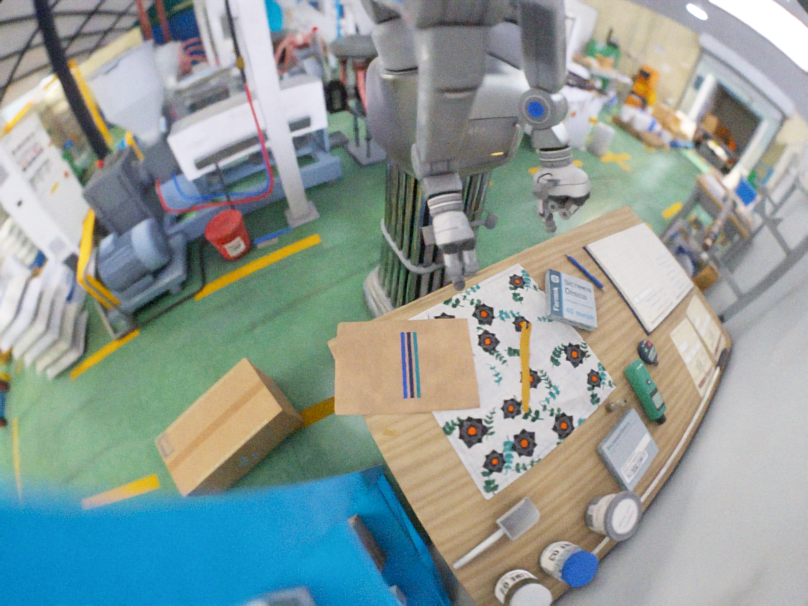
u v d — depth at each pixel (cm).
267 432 104.7
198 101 281.1
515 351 53.0
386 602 16.2
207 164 152.6
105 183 109.3
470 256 44.7
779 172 140.7
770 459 14.9
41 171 87.1
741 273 86.7
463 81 22.9
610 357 52.5
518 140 60.7
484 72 22.4
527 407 47.3
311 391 135.7
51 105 239.8
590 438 44.5
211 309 156.7
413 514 109.3
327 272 170.1
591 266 64.6
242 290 163.5
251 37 79.0
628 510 30.7
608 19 366.7
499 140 57.4
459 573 34.1
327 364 142.7
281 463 118.1
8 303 62.9
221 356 142.5
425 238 47.8
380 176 218.3
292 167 155.2
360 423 129.2
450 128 32.3
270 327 151.9
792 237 38.4
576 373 50.7
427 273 98.6
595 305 58.8
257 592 5.6
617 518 30.4
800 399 13.8
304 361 143.1
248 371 108.8
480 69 21.9
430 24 17.0
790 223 43.1
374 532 56.0
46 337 99.4
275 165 231.2
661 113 354.8
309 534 12.3
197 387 133.0
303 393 135.1
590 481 40.5
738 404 34.3
